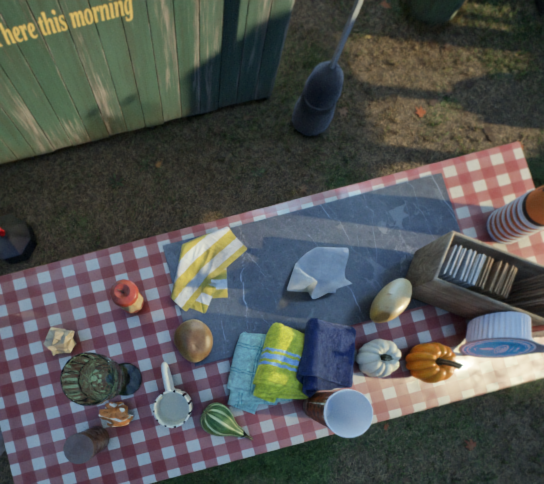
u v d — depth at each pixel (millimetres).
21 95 1144
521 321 426
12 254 1368
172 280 509
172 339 509
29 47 1005
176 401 499
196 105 1379
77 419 503
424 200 515
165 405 498
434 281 435
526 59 1466
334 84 1219
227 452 500
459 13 1469
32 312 511
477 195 519
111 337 509
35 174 1440
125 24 1012
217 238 503
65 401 504
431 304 504
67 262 514
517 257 433
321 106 1289
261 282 509
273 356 434
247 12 1072
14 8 903
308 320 506
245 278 509
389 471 1382
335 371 467
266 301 508
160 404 496
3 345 508
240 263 511
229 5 1036
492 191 519
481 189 519
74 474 499
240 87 1348
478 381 505
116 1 948
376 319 467
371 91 1458
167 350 508
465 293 437
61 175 1442
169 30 1062
